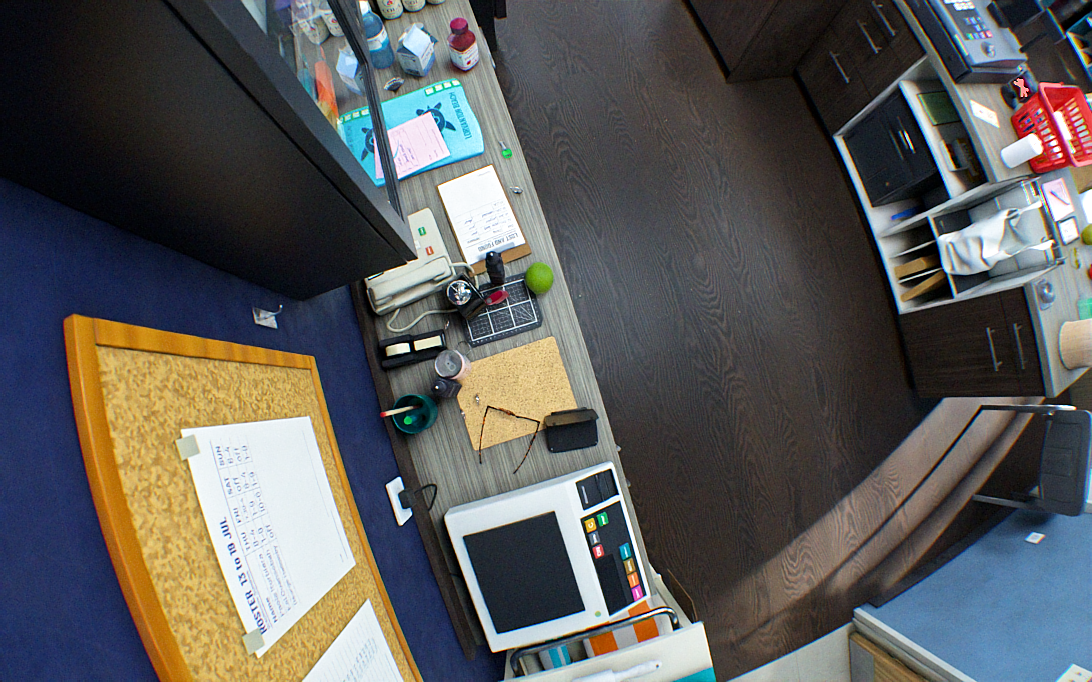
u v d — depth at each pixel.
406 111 1.138
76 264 0.282
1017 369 1.253
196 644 0.283
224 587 0.347
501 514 0.990
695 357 2.009
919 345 1.810
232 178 0.360
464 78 1.164
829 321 2.021
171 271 0.419
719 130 2.093
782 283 2.035
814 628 1.905
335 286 0.743
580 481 1.006
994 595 1.396
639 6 2.152
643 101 2.103
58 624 0.179
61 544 0.207
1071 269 1.112
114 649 0.214
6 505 0.173
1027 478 1.948
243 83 0.262
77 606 0.200
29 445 0.205
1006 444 1.967
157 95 0.230
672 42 2.133
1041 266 1.230
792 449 1.977
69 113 0.198
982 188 1.237
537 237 1.129
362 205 0.511
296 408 0.613
